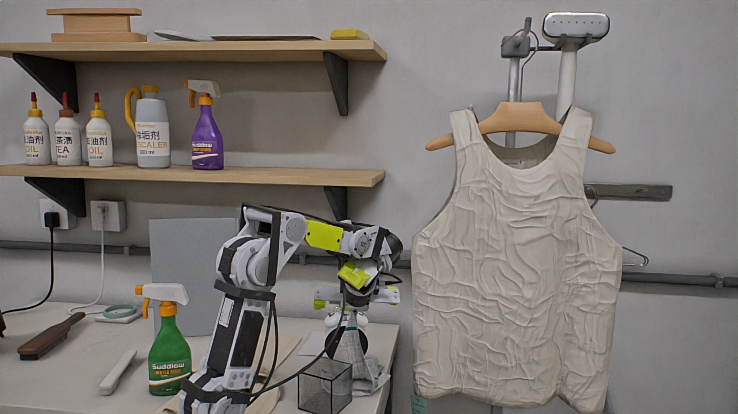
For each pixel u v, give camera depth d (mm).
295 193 1489
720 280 1314
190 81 1356
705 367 1386
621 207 1359
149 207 1565
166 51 1258
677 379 1402
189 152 1520
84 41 1362
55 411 1035
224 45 1222
